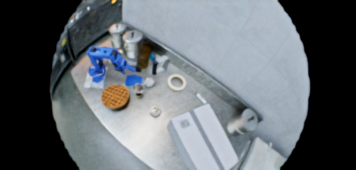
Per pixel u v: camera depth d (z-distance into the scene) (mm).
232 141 690
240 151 660
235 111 806
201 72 779
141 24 819
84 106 1328
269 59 469
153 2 624
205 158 472
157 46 849
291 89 445
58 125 907
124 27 772
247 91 684
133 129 612
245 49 529
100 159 1048
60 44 858
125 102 622
